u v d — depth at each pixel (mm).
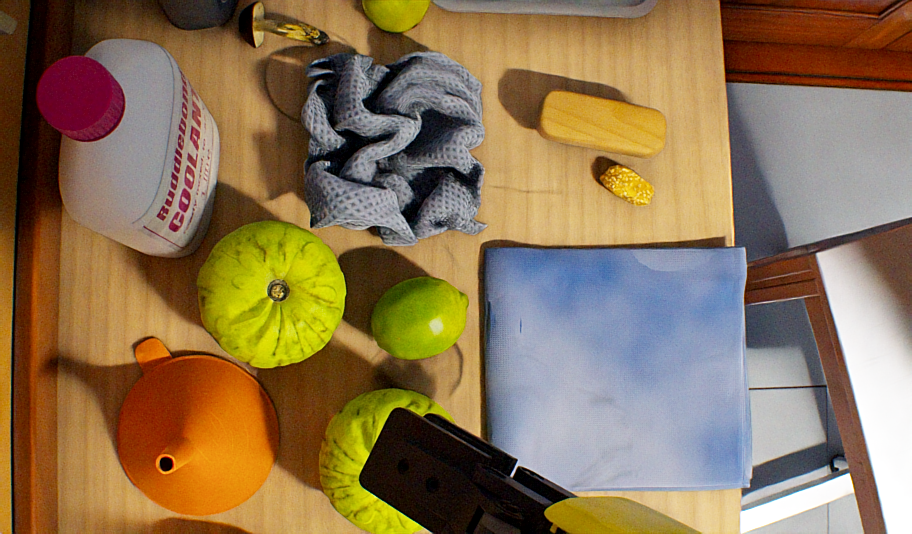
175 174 537
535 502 283
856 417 811
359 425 596
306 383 668
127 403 645
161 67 509
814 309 849
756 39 1675
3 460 550
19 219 611
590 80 713
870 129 1703
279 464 660
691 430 685
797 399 1631
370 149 646
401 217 641
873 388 809
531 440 667
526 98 706
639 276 690
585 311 688
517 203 697
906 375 813
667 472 678
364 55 678
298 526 656
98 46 505
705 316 695
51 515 623
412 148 685
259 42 684
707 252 695
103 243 664
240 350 598
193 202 599
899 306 819
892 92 1717
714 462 683
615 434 680
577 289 686
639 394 685
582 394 681
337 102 656
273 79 689
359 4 702
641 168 709
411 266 684
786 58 1701
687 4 728
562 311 685
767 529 1601
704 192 712
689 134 716
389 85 672
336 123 659
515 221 695
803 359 1640
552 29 715
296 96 690
